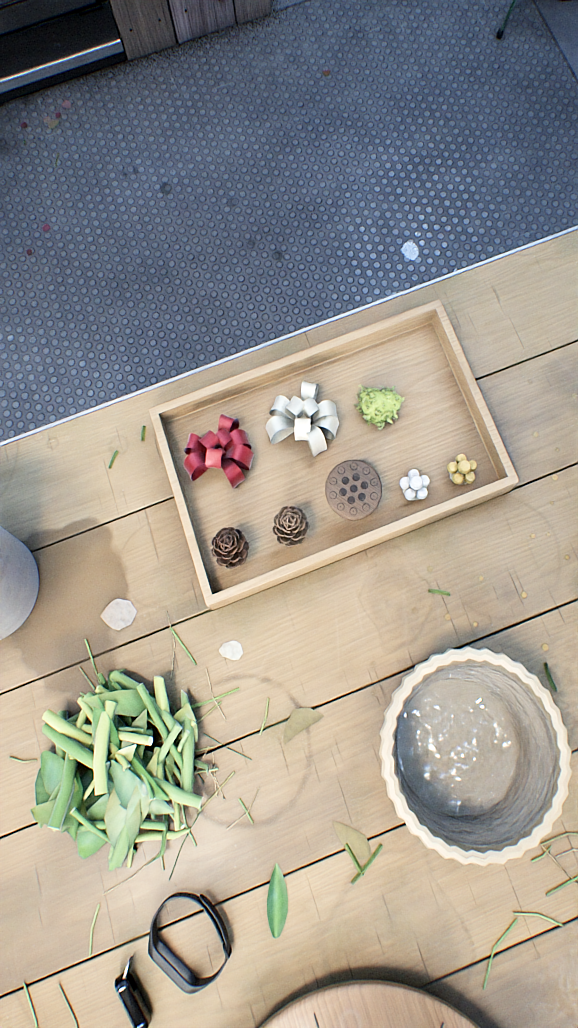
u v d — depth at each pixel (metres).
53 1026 0.618
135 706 0.656
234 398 0.758
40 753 0.678
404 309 0.788
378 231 1.850
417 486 0.699
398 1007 0.581
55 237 1.881
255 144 1.936
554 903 0.629
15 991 0.628
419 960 0.621
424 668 0.589
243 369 0.776
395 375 0.758
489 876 0.637
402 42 2.010
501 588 0.704
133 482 0.746
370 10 2.044
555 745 0.574
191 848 0.651
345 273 1.821
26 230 1.890
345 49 2.010
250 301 1.810
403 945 0.625
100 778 0.617
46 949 0.634
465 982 0.615
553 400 0.754
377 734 0.672
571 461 0.735
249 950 0.628
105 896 0.644
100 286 1.837
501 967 0.617
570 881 0.631
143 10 1.910
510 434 0.745
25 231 1.889
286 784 0.663
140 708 0.657
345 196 1.882
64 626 0.709
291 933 0.630
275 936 0.629
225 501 0.728
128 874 0.648
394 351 0.765
